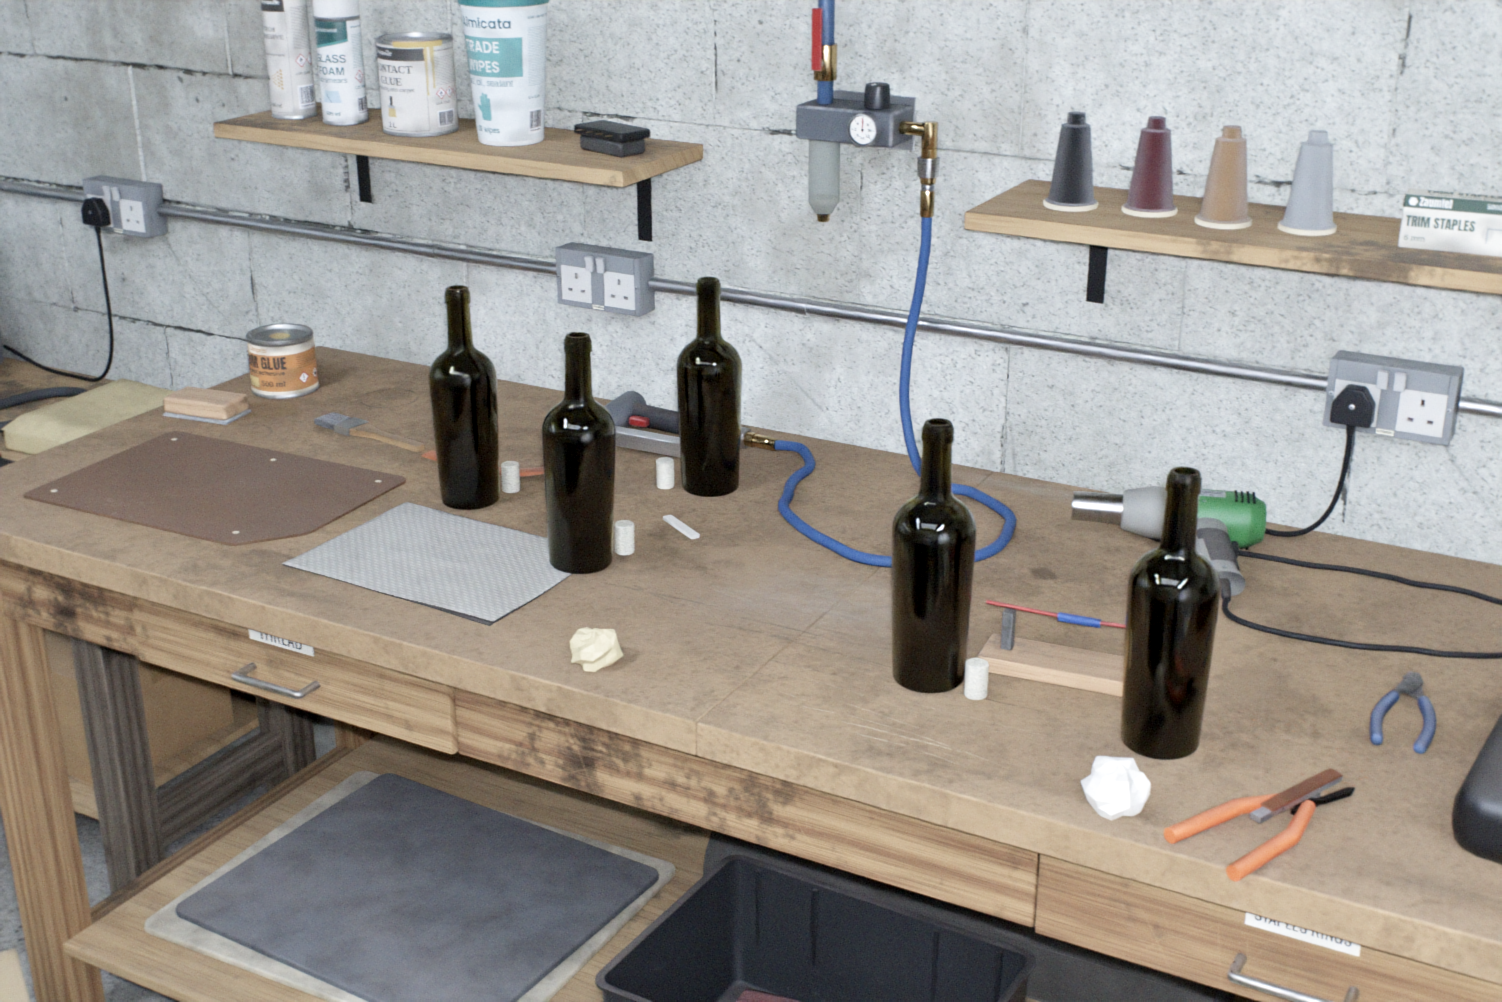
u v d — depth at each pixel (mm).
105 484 2418
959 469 2474
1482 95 2030
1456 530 2206
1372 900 1537
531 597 2090
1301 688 1888
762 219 2534
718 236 2578
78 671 2864
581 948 2582
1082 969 2381
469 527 2282
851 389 2555
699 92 2514
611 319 2717
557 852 2787
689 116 2535
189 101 2987
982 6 2276
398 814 2889
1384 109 2084
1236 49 2142
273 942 2577
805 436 2596
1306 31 2097
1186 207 2164
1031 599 2089
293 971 2535
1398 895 1544
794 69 2432
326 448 2554
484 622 2034
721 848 2619
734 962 2505
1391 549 2220
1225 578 2086
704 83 2506
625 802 1978
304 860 2769
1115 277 2309
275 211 2975
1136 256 2287
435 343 2903
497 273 2794
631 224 2643
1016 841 1681
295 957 2545
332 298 2979
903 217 2425
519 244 2755
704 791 1916
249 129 2656
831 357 2554
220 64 2927
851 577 2147
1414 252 1963
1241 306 2242
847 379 2553
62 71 3106
